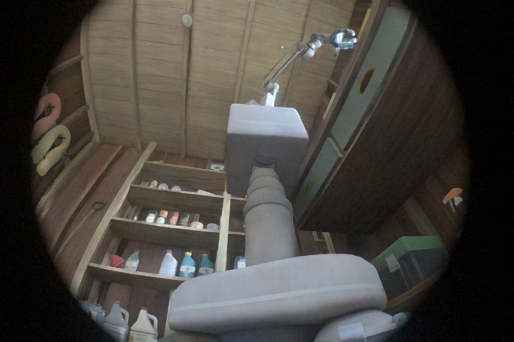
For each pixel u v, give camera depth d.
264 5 1.808
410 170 0.780
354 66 0.667
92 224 1.665
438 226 0.843
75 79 1.902
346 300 0.265
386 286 0.605
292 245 0.517
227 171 0.854
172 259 1.362
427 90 0.553
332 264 0.307
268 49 2.042
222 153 2.722
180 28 1.883
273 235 0.522
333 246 1.576
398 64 0.508
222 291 0.331
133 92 2.124
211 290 0.341
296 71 2.097
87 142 2.345
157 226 1.414
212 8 1.801
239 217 1.942
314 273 0.299
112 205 1.440
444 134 0.661
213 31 1.921
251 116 0.843
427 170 0.784
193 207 1.826
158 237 1.517
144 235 1.500
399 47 0.491
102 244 1.556
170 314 0.364
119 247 1.508
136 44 1.928
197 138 2.582
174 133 2.525
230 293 0.323
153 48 1.967
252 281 0.323
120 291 1.323
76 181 1.971
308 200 0.950
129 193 1.690
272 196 0.620
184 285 0.385
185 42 1.887
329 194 0.861
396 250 0.600
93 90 2.148
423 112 0.604
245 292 0.314
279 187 0.689
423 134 0.662
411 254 0.543
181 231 1.458
